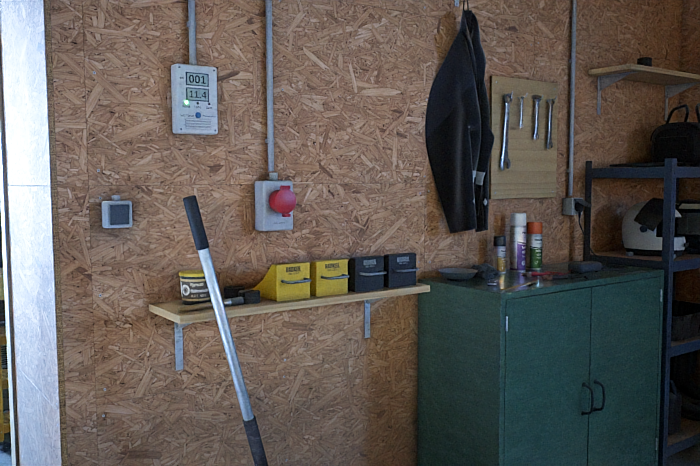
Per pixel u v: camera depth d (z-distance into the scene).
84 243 1.921
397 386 2.626
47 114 1.845
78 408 1.940
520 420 2.410
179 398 2.114
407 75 2.559
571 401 2.574
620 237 3.417
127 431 2.026
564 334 2.524
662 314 2.904
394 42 2.514
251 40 2.180
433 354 2.600
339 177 2.409
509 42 2.866
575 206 3.100
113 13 1.928
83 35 1.885
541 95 2.981
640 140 3.464
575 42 3.077
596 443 2.684
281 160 2.270
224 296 2.117
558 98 3.072
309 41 2.304
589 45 3.179
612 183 3.349
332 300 2.131
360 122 2.447
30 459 2.281
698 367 3.643
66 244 1.893
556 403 2.522
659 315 2.894
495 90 2.814
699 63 3.558
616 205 3.380
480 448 2.426
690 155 3.181
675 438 3.092
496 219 2.888
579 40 3.133
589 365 2.630
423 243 2.658
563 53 3.073
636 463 2.859
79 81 1.886
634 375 2.809
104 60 1.922
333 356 2.443
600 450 2.703
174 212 2.068
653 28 3.470
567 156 3.135
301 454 2.389
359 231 2.475
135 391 2.032
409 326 2.642
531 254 2.908
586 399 2.628
